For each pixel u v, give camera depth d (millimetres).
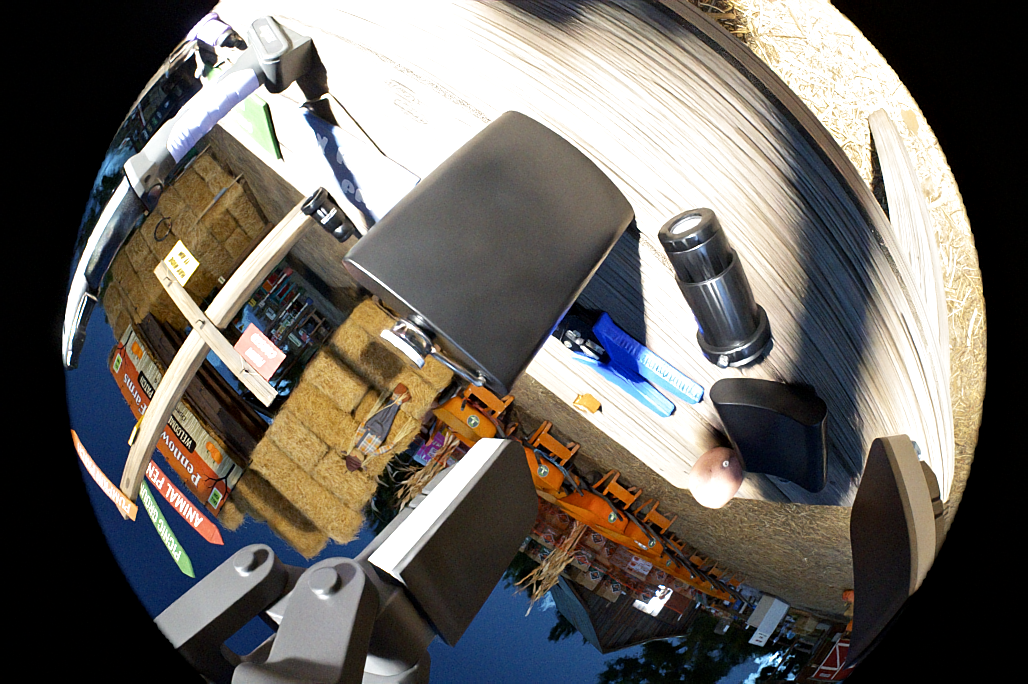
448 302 159
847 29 288
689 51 112
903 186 314
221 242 4266
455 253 163
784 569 3965
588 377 452
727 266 171
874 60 298
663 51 119
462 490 62
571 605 16865
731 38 110
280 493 3609
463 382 5584
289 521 3570
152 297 3420
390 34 179
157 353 3350
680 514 4519
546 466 4187
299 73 231
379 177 329
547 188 182
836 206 123
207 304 8419
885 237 117
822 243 142
